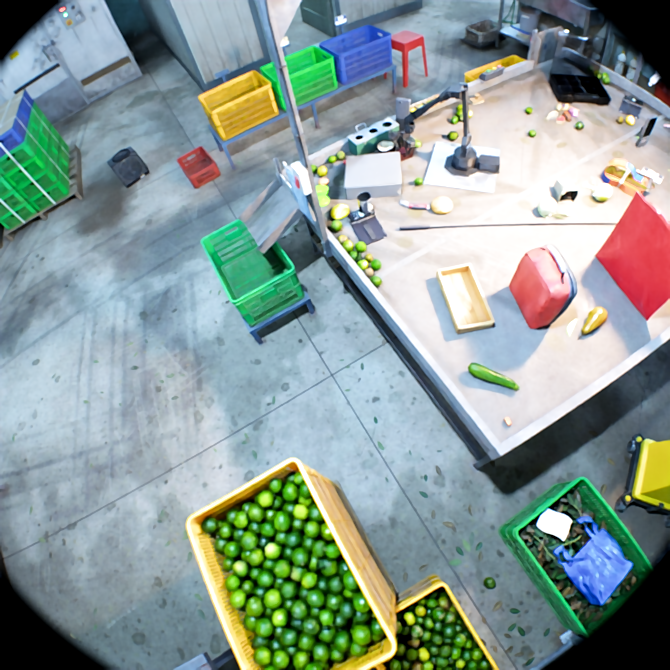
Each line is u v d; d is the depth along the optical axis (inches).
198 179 132.27
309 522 43.30
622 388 74.22
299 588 40.74
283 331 97.03
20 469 89.62
